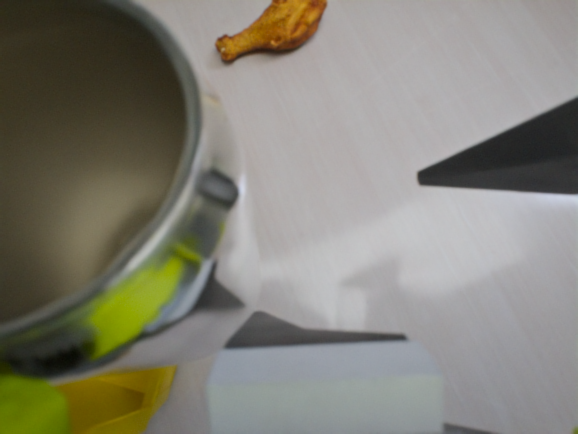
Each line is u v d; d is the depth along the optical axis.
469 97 0.355
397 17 0.382
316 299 0.320
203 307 0.064
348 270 0.324
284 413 0.058
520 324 0.303
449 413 0.291
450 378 0.297
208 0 0.405
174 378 0.313
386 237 0.328
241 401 0.058
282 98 0.369
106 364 0.053
